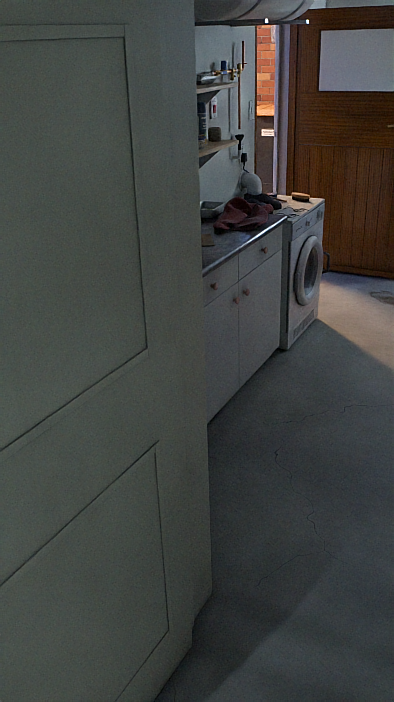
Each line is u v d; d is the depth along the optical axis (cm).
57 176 112.3
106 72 117.8
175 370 163.6
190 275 171.3
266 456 307.0
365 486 284.0
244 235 326.4
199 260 174.3
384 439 316.1
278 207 390.8
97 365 134.0
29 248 109.9
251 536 258.3
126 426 148.6
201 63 352.2
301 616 221.5
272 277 364.4
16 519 121.2
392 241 504.1
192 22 148.3
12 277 107.8
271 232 350.1
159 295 149.6
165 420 164.3
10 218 104.8
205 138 329.6
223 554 249.8
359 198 502.5
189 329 176.7
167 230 147.0
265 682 199.1
